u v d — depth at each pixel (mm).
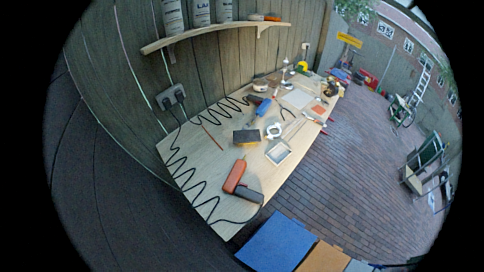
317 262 455
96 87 204
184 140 597
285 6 631
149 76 388
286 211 1171
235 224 383
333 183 1329
